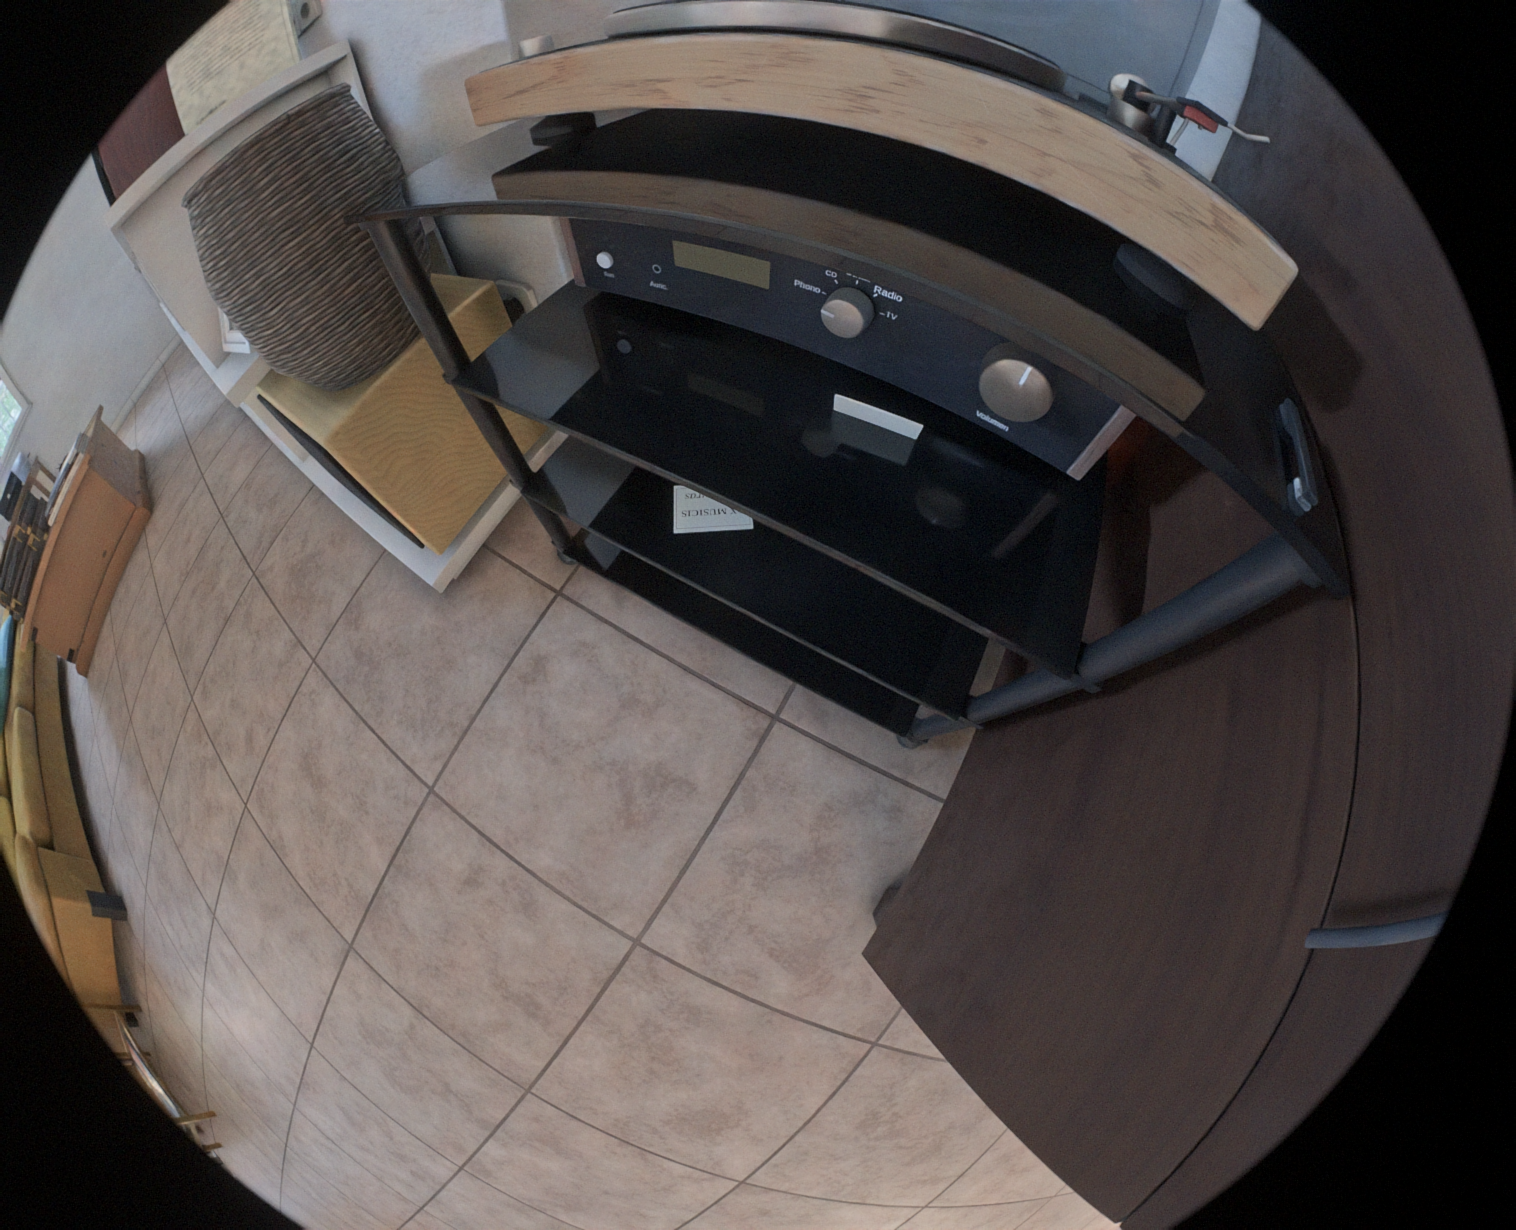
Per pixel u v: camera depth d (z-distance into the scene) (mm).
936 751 571
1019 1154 267
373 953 432
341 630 632
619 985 452
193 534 726
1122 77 124
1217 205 68
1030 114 89
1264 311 84
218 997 285
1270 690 120
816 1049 413
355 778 541
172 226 154
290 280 227
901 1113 352
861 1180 289
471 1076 362
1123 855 169
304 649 617
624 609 648
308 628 632
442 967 440
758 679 611
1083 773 247
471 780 553
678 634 635
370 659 615
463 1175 240
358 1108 268
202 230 131
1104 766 229
